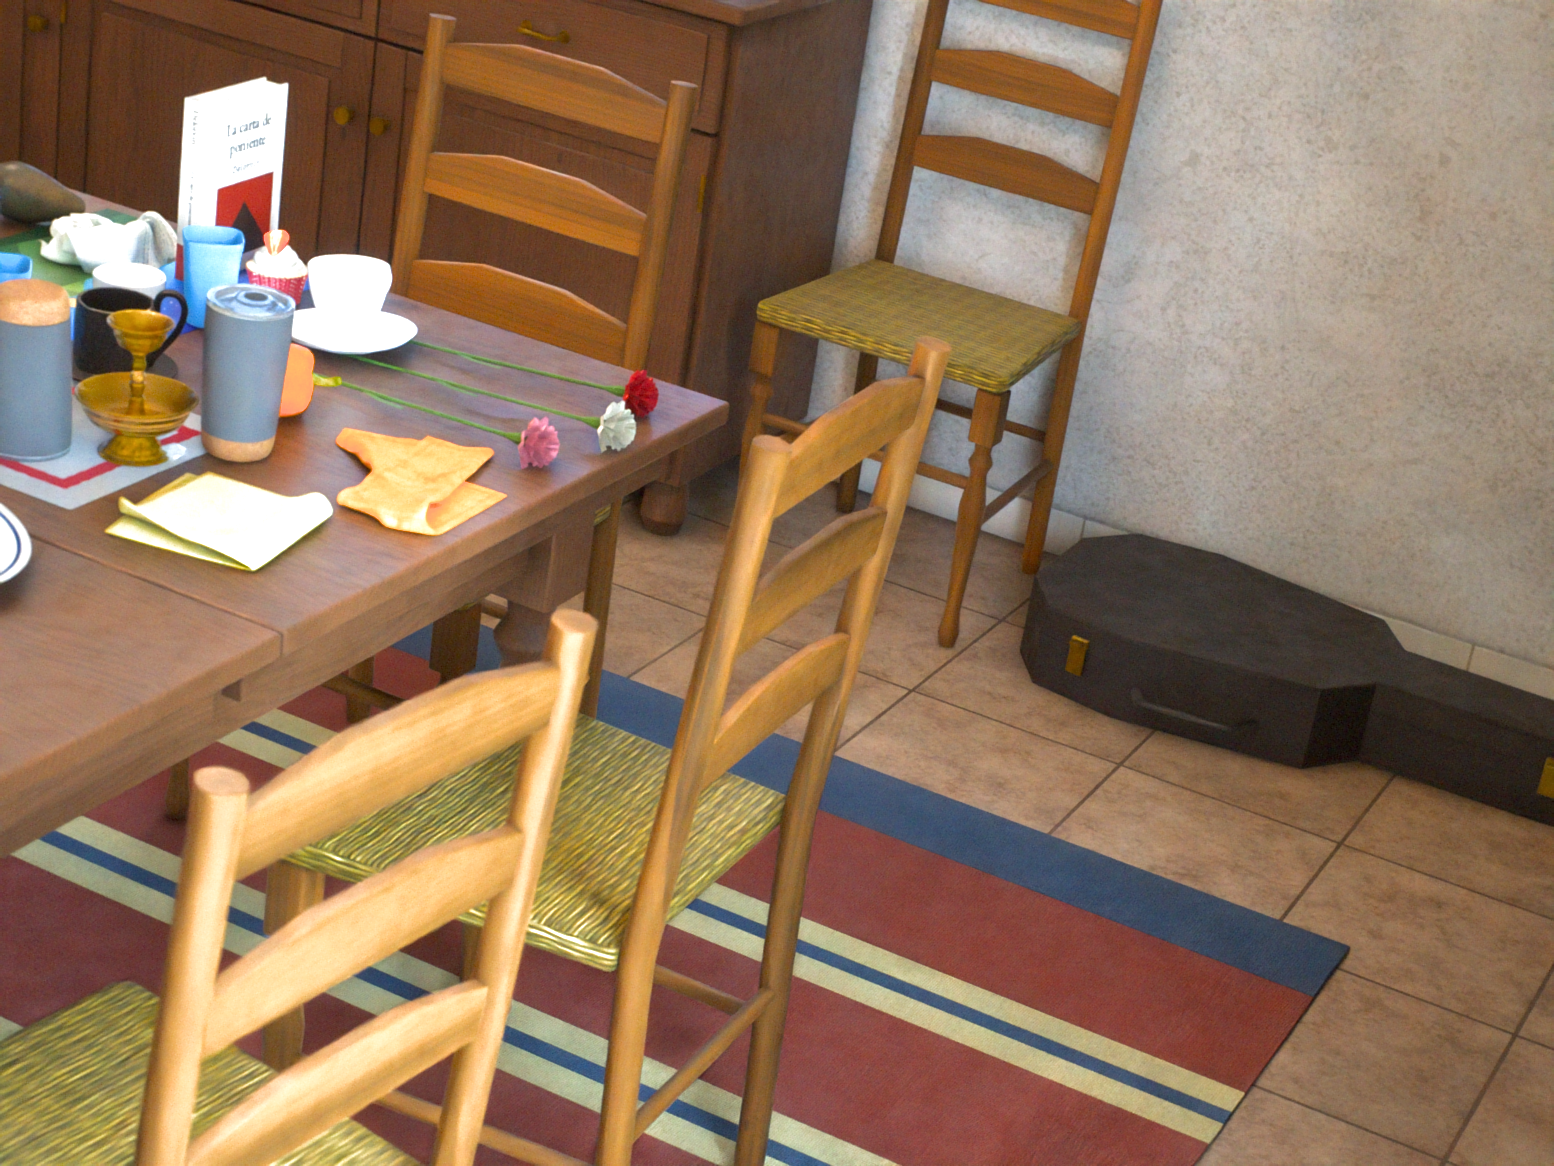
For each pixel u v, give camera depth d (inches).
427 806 108.48
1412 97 168.81
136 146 190.04
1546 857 159.18
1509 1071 137.70
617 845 107.91
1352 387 176.20
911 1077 129.16
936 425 190.53
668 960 135.20
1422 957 146.69
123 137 190.31
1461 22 166.10
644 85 170.37
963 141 178.64
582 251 176.34
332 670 105.95
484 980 82.75
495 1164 118.58
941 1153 124.07
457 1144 85.50
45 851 135.85
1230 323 178.59
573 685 78.10
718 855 108.51
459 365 119.84
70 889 133.10
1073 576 172.35
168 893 134.05
